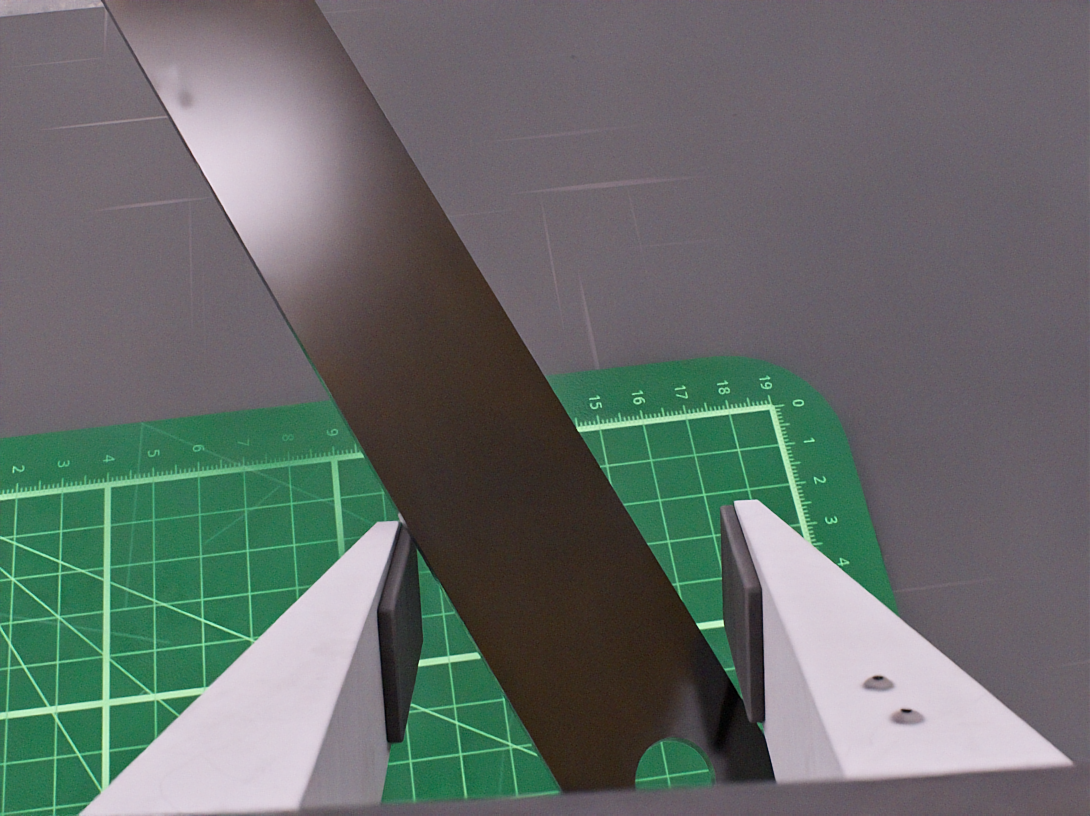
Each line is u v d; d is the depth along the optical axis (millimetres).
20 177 427
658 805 80
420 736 335
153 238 415
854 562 361
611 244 417
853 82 453
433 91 448
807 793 80
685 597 355
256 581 355
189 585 354
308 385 390
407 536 223
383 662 198
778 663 183
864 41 463
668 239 419
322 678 169
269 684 168
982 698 152
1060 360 399
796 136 441
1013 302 409
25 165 429
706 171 433
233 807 139
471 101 446
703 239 419
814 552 201
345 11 466
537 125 441
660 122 443
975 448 383
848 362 397
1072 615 358
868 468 380
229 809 139
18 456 373
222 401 387
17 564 356
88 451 374
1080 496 376
